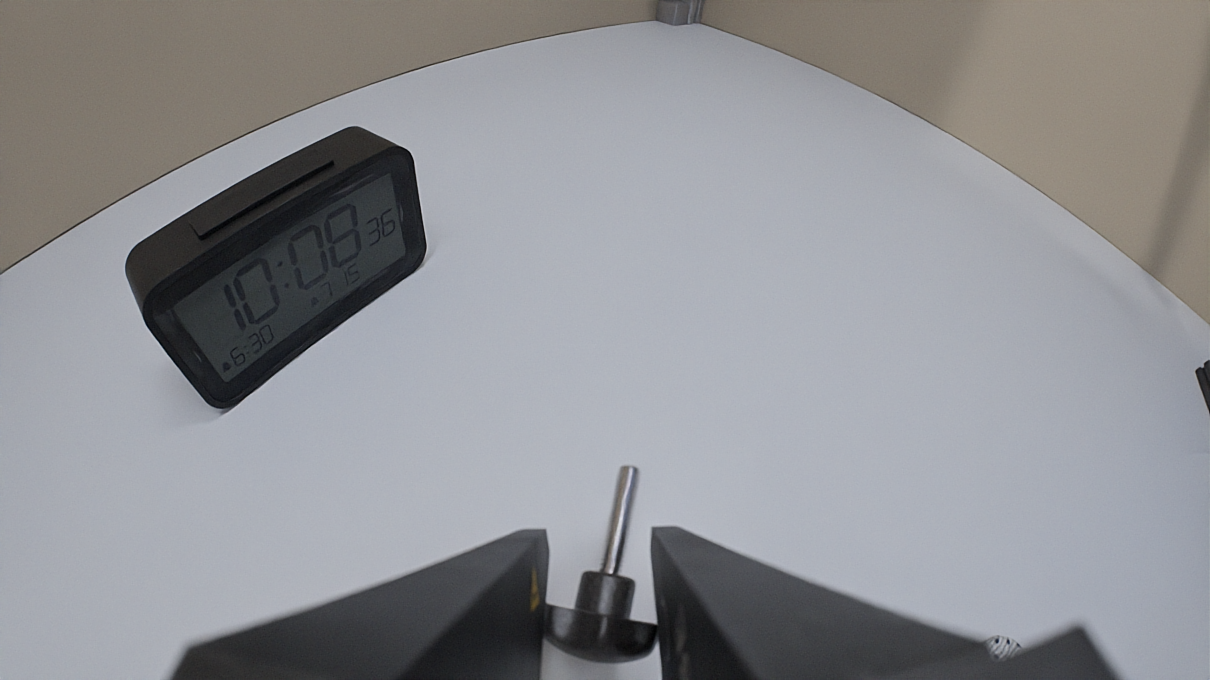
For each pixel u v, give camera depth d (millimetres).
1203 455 209
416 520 157
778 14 603
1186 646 121
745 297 250
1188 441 217
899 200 359
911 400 216
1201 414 240
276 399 178
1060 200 465
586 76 443
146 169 269
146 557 123
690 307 240
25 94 165
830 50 587
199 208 147
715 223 291
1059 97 402
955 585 153
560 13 526
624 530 118
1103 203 421
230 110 305
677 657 67
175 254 129
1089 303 315
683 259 264
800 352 229
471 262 245
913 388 222
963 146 515
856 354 233
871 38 537
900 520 173
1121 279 369
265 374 181
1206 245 333
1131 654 124
